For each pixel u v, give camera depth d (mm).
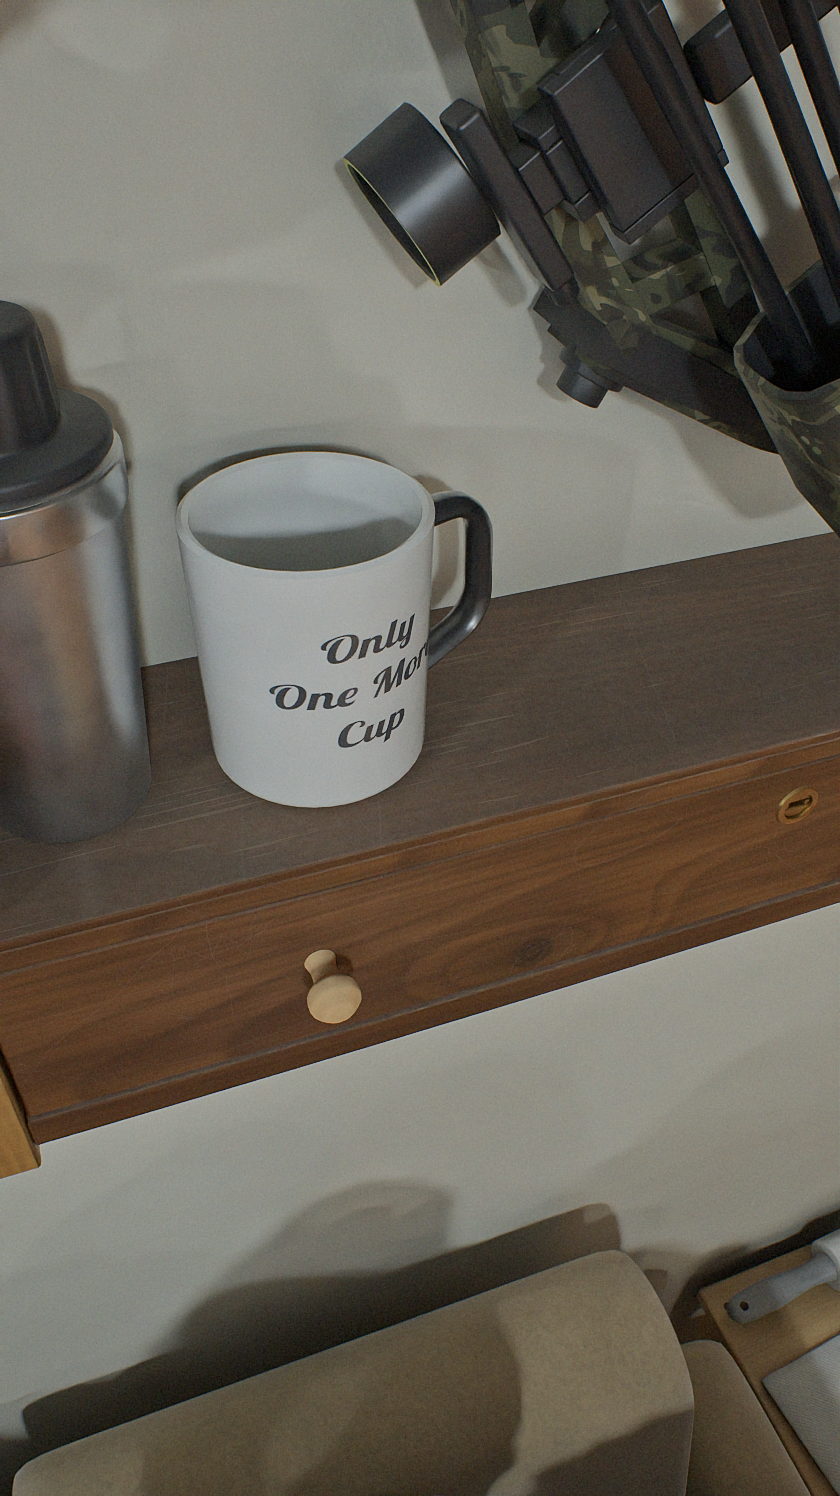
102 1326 774
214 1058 413
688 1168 958
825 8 287
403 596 340
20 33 304
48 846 370
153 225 348
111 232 345
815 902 494
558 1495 782
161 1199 697
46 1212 663
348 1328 920
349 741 364
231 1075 422
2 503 283
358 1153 746
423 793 391
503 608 482
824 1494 979
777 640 465
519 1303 810
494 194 310
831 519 372
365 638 339
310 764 367
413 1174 791
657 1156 919
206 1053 410
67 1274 715
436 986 434
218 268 363
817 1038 886
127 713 355
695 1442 926
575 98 285
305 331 386
